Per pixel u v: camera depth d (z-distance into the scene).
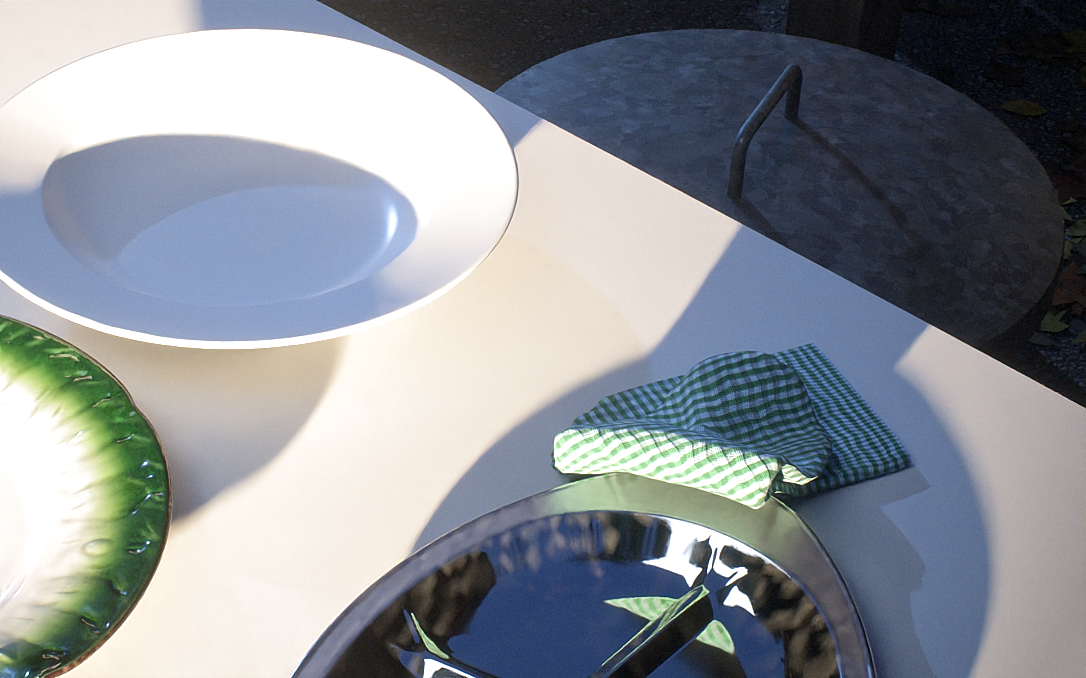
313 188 0.920
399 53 1.024
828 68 1.654
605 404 0.817
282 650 0.720
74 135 0.916
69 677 0.707
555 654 0.719
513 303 0.873
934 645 0.725
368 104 0.938
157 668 0.712
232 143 0.944
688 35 1.700
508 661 0.717
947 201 1.508
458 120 0.921
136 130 0.936
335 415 0.816
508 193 0.875
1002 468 0.797
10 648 0.695
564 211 0.924
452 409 0.820
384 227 0.897
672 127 1.558
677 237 0.911
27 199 0.876
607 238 0.909
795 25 2.316
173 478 0.786
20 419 0.789
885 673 0.715
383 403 0.822
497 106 0.989
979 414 0.822
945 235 1.477
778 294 0.881
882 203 1.493
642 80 1.627
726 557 0.741
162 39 0.965
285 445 0.802
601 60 1.662
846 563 0.757
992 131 1.600
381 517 0.772
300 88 0.949
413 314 0.866
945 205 1.503
